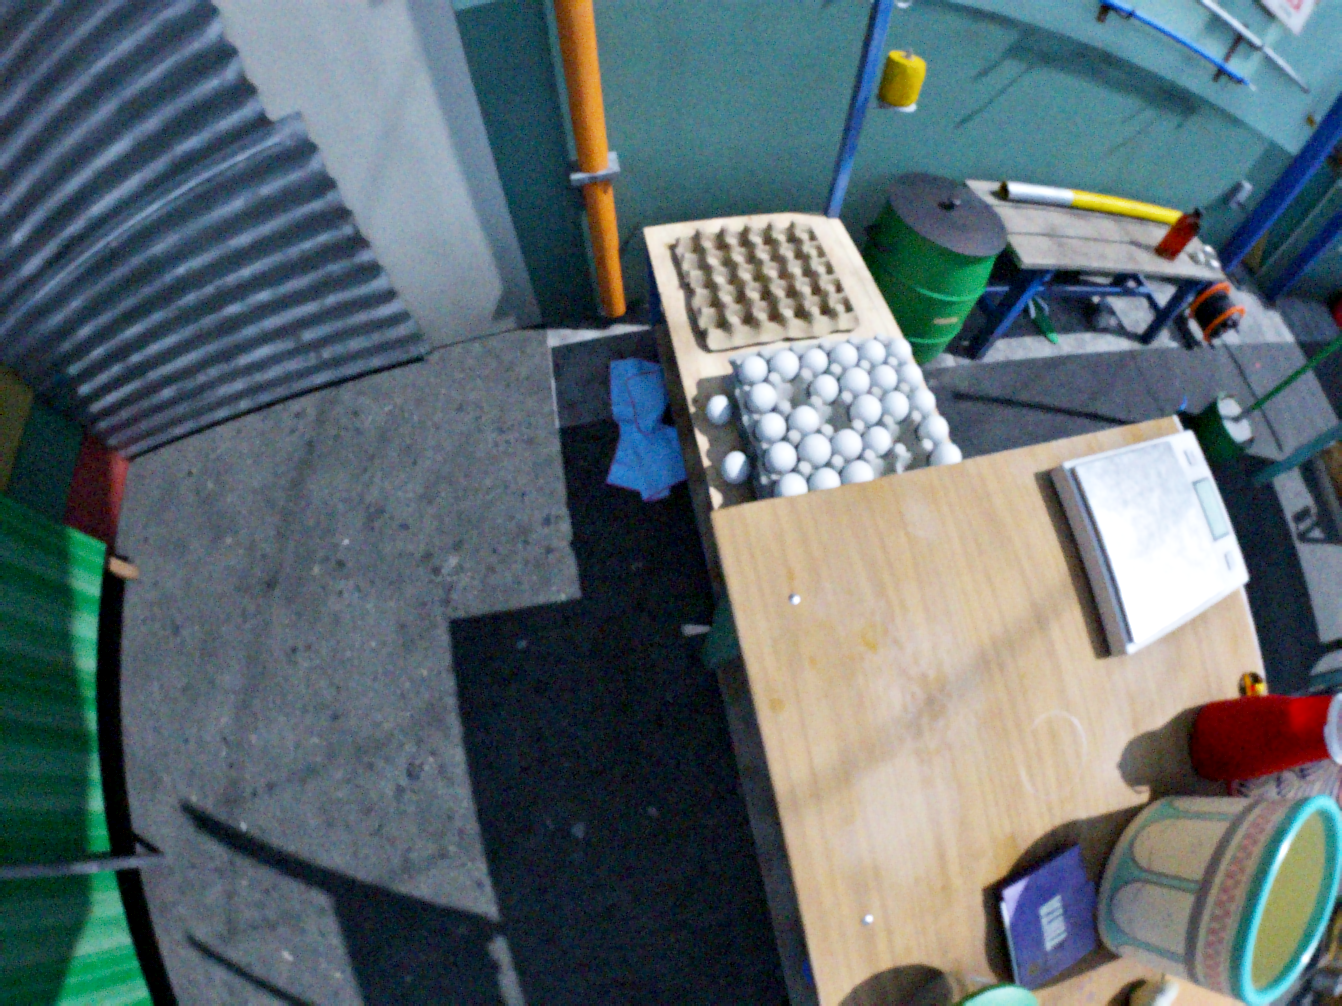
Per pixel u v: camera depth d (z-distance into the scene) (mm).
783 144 1019
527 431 1306
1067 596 330
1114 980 208
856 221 1273
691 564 1182
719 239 961
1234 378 1457
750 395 732
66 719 685
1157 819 237
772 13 715
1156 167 1049
